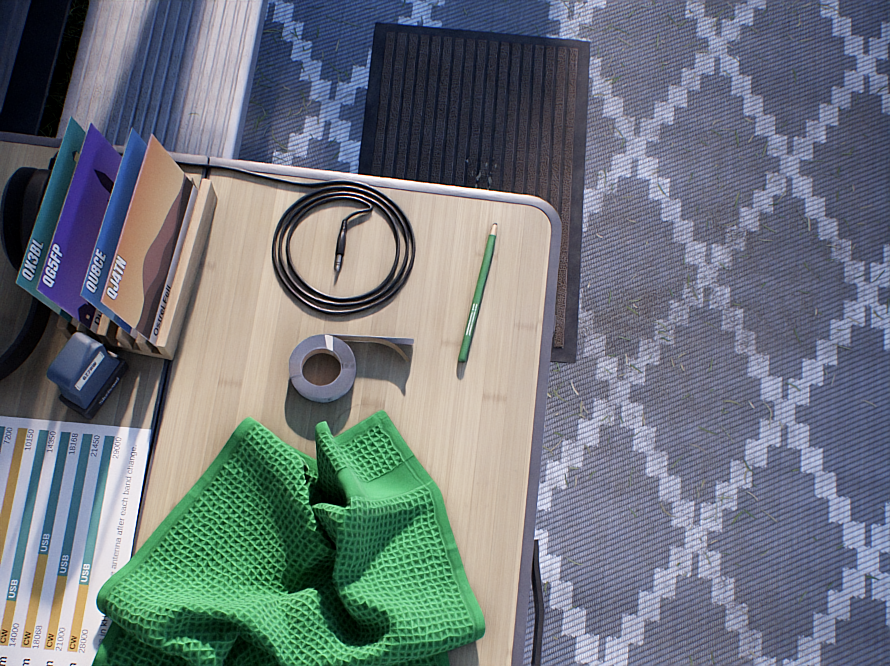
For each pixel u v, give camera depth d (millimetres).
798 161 1625
